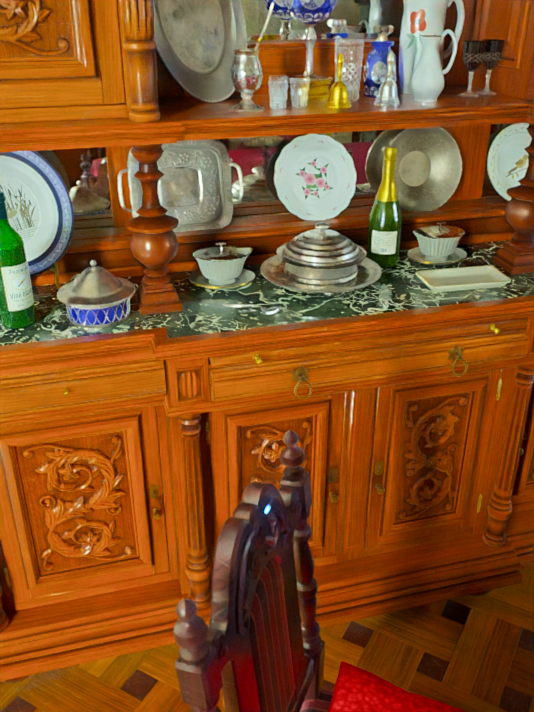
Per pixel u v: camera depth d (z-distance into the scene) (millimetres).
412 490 2040
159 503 1908
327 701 1428
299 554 1287
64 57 1457
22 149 1451
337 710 1326
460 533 2188
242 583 979
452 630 2150
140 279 1870
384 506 2042
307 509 1240
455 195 2184
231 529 987
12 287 1547
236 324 1624
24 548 1835
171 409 1629
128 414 1758
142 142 1507
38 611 1942
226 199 1944
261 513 1050
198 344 1548
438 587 2138
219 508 1893
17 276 1543
